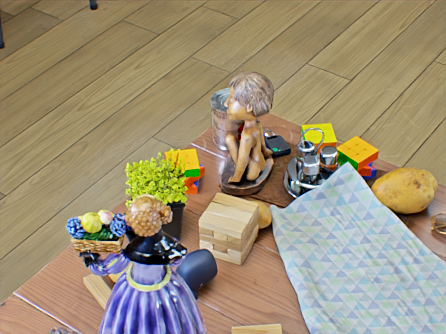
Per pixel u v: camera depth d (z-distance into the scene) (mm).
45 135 3067
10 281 2574
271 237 1628
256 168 1679
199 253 1502
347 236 1622
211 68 3356
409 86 3271
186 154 1712
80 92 3249
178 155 1601
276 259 1587
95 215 1198
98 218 1195
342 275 1555
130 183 1558
